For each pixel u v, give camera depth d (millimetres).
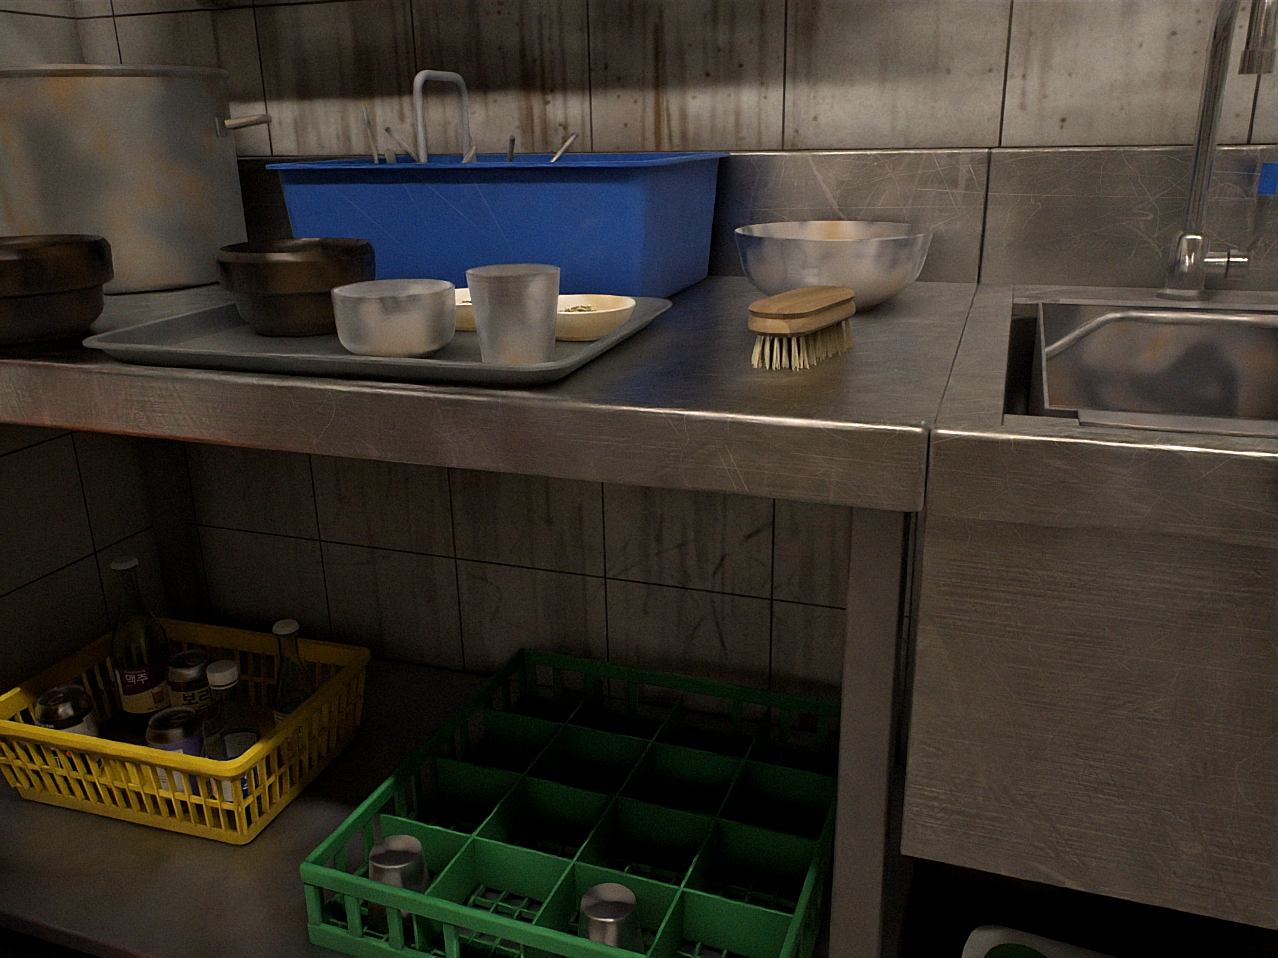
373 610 1713
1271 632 595
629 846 1218
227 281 942
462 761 1277
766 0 1225
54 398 845
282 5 1436
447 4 1357
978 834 697
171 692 1418
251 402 778
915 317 1016
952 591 652
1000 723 668
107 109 1208
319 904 1079
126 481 1723
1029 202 1176
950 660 666
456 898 1115
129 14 1523
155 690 1458
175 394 801
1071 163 1150
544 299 778
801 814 1284
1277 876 637
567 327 899
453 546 1619
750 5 1233
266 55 1468
